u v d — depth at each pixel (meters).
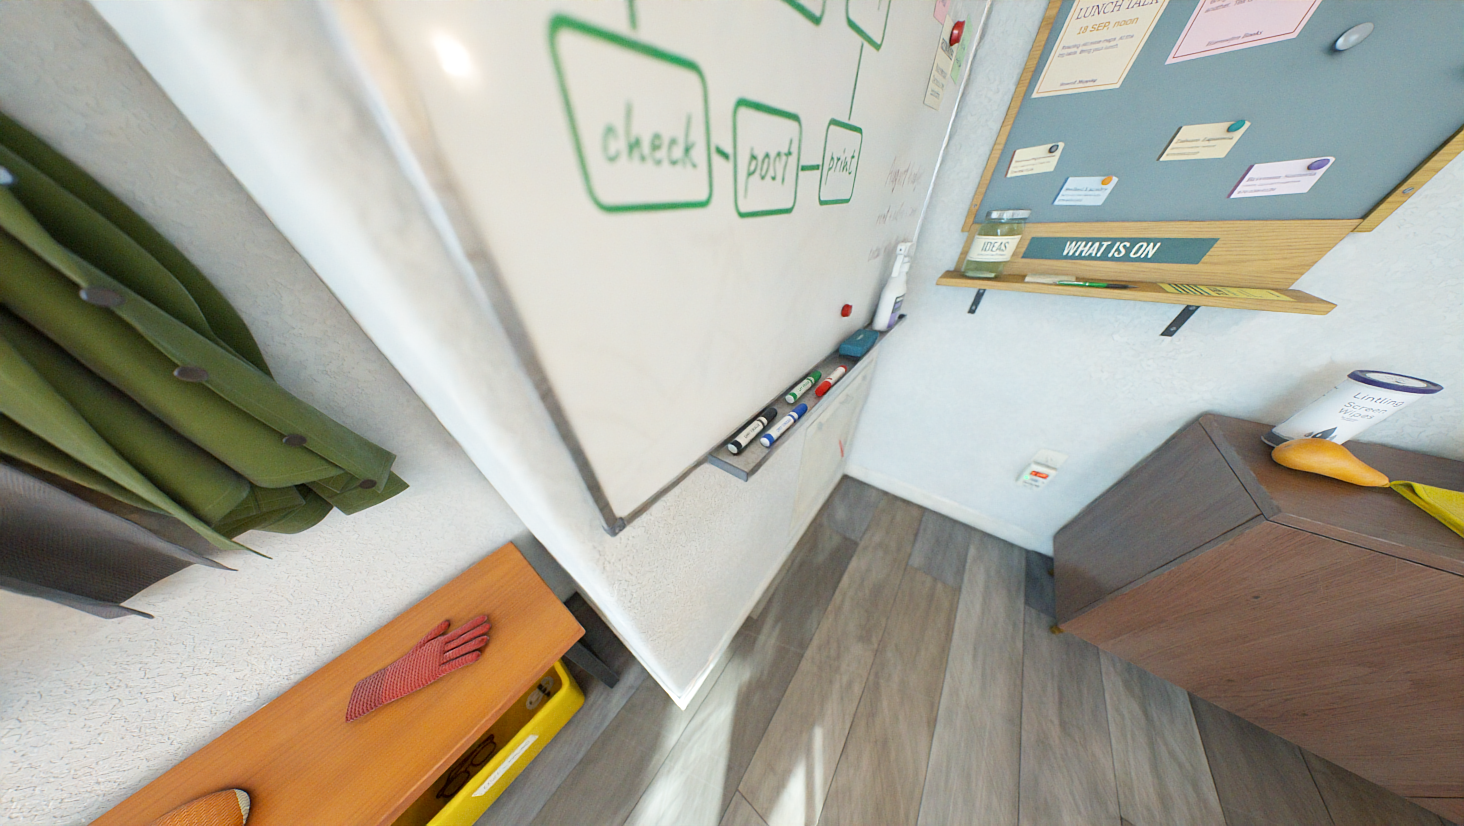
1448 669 0.497
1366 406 0.545
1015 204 0.766
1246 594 0.598
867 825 0.699
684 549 0.511
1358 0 0.459
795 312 0.469
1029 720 0.824
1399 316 0.563
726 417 0.427
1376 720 0.581
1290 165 0.548
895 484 1.437
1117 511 0.868
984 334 0.945
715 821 0.713
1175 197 0.631
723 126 0.247
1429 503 0.503
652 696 0.901
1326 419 0.579
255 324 0.435
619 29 0.171
